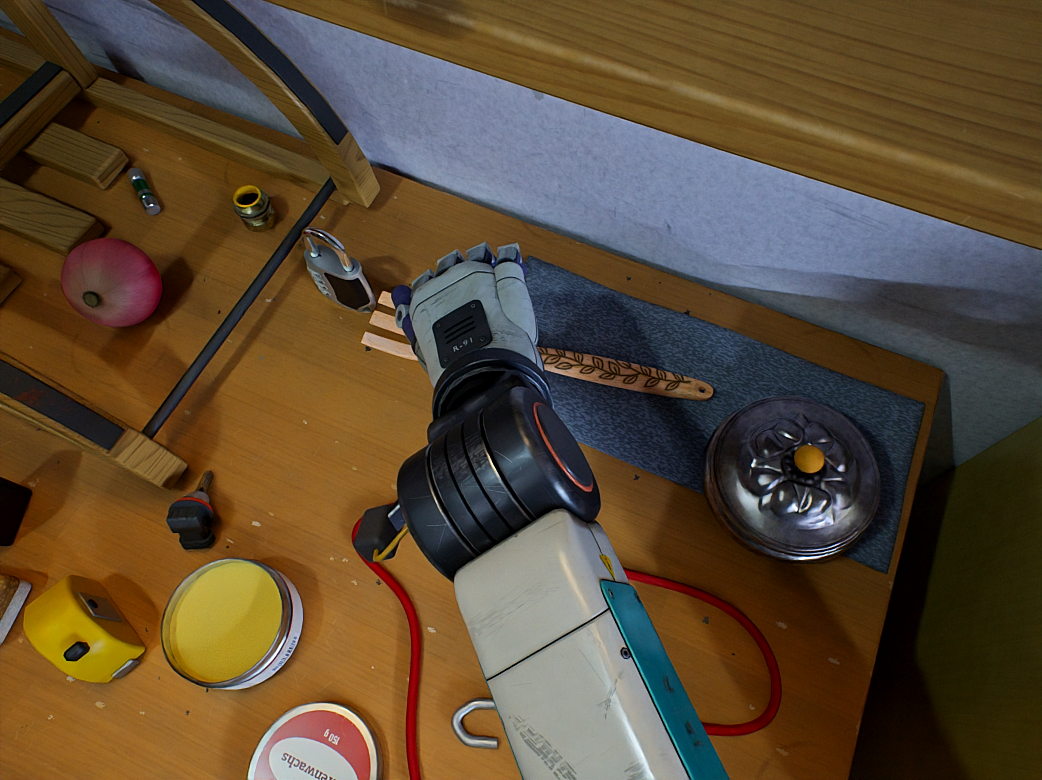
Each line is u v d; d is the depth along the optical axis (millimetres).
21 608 553
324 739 500
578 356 615
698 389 601
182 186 715
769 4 251
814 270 603
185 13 552
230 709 521
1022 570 569
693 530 567
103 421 504
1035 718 494
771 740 507
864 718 745
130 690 528
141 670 533
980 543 649
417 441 602
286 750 498
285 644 515
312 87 594
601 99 254
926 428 599
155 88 769
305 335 645
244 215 667
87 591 525
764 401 544
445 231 689
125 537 573
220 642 512
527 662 275
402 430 606
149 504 584
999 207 224
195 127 716
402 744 510
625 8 251
